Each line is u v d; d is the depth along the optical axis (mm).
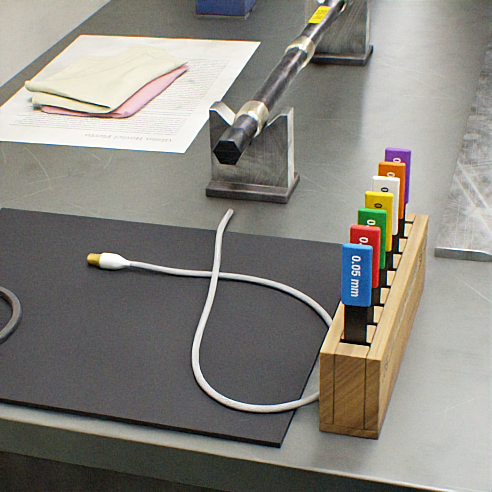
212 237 840
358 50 1152
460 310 742
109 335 732
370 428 628
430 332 721
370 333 625
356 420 628
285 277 783
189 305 758
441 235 814
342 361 611
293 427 645
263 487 631
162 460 645
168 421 650
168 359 704
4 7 1265
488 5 1294
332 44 1157
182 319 744
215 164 905
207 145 995
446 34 1216
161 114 1062
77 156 990
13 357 716
